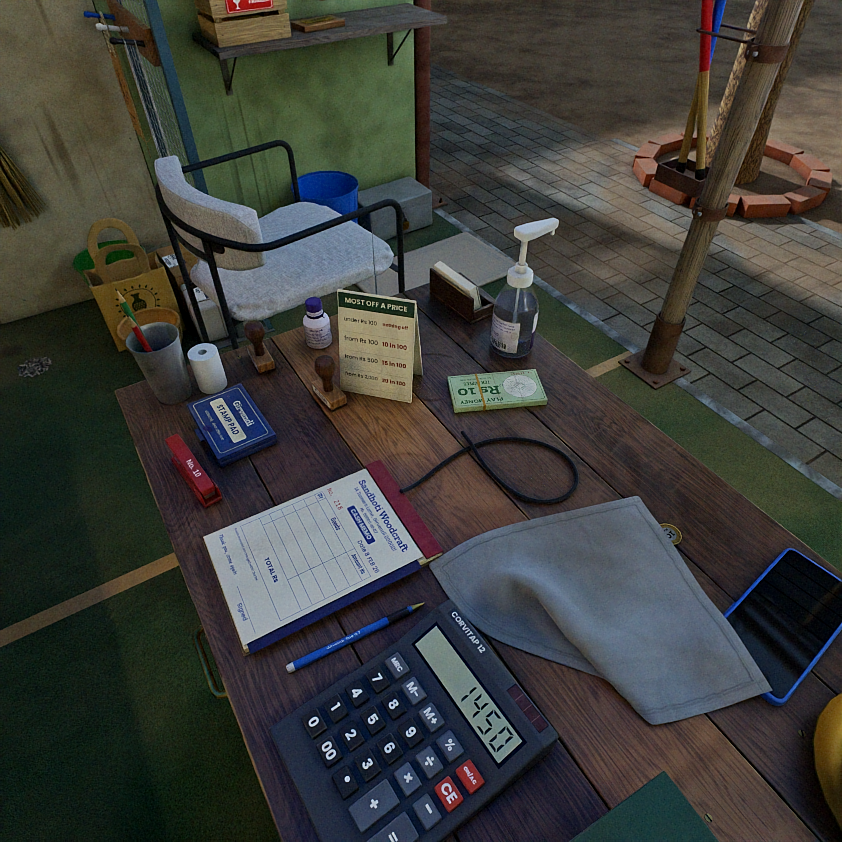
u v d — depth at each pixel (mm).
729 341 2264
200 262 1805
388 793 456
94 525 1702
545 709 516
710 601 580
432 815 445
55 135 2118
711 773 480
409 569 603
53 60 1993
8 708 1352
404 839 436
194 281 1779
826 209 3011
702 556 621
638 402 2034
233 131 2416
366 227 2806
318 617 568
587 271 2631
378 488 678
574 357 2210
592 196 3156
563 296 2493
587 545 630
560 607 557
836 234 2828
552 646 553
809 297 2463
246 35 2019
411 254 2735
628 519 653
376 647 557
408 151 2884
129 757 1276
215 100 2314
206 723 1322
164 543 1656
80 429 1976
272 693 528
